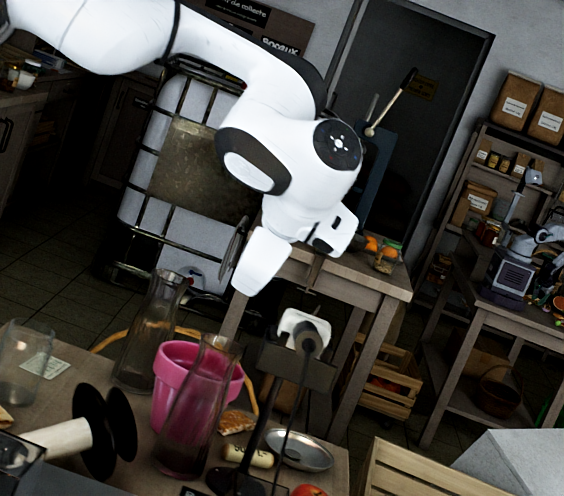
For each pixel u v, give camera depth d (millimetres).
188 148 5069
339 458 1729
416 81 9667
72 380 1624
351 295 3444
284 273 3440
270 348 1192
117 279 5356
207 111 5043
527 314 4561
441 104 9701
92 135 6951
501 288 4512
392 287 3376
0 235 5325
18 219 5735
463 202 7081
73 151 6667
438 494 2289
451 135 7362
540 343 4516
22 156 5570
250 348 4248
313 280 3371
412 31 9576
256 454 1560
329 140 1189
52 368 1636
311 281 3372
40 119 5988
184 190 5118
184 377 1495
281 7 7154
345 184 1213
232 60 1276
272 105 1226
